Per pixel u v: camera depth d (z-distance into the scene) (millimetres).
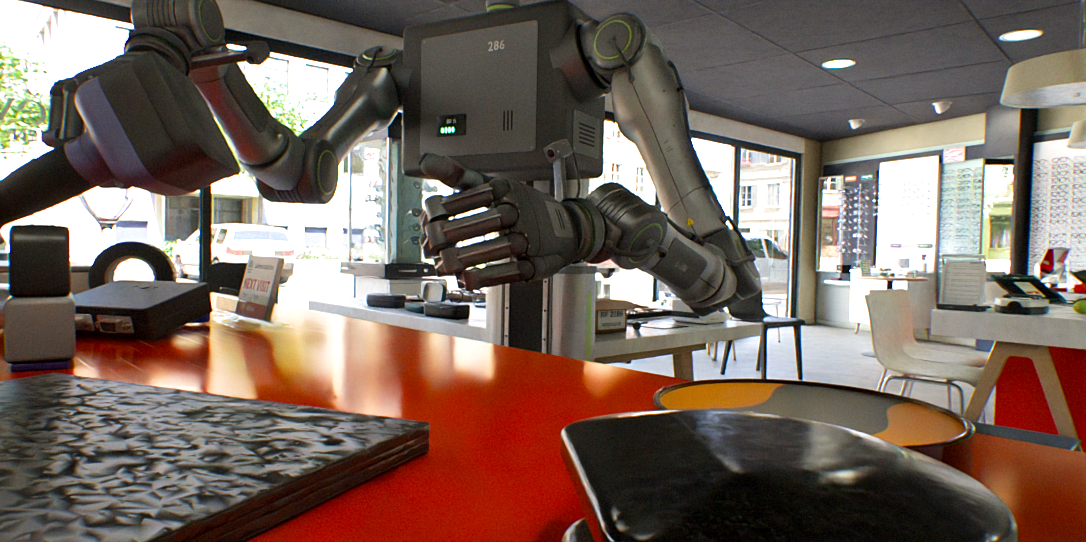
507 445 253
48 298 381
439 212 575
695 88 6507
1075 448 2453
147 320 496
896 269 8250
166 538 146
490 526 179
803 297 9346
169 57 724
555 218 628
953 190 7632
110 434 220
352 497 198
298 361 424
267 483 178
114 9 3898
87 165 388
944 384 2985
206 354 444
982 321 2732
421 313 2264
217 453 202
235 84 860
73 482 176
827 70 5777
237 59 767
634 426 148
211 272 4123
